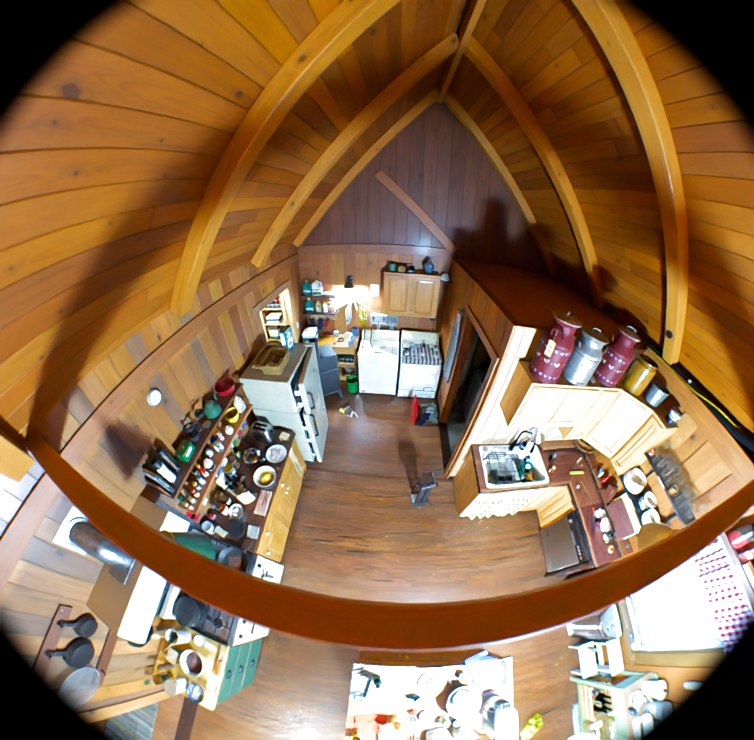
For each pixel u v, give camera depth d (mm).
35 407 404
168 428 1436
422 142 2420
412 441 3713
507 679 672
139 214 587
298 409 2654
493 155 2265
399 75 1085
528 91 902
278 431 2717
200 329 1762
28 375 340
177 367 1543
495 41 618
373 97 1243
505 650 1230
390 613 281
